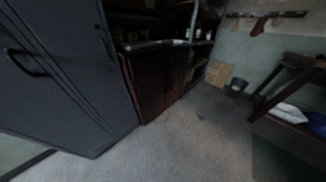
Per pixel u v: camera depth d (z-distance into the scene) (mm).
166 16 890
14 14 178
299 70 627
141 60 495
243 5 980
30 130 295
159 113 1025
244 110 1186
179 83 1043
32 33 215
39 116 301
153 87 696
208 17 1194
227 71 1462
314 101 874
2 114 228
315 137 662
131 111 744
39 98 281
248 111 1169
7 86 216
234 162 675
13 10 176
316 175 560
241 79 1374
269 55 1018
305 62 556
